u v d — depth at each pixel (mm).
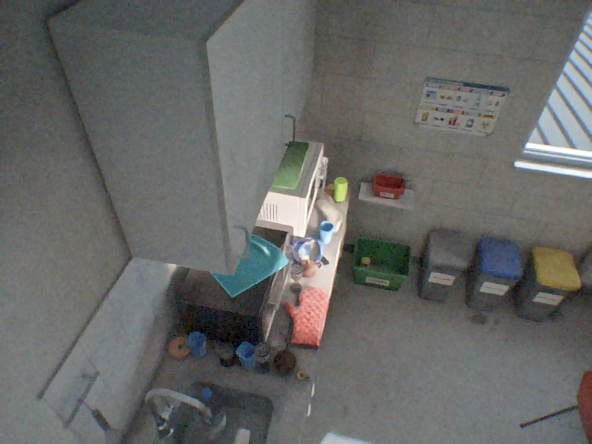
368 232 3138
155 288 1526
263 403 1638
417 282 3128
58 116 926
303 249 2110
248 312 1545
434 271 2776
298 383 1634
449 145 2513
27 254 907
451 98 2315
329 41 2249
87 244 1107
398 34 2151
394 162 2675
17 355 930
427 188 2757
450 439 2368
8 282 870
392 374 2623
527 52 2081
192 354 1703
